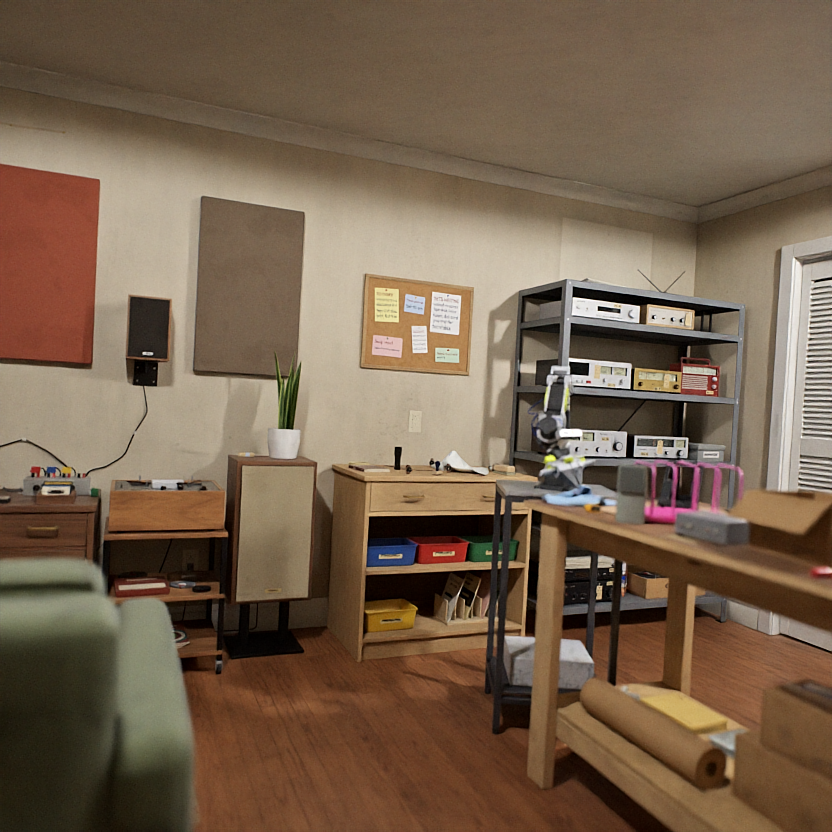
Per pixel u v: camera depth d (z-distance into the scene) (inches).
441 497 123.94
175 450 125.57
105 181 119.38
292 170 131.70
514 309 151.63
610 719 76.80
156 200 122.65
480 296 148.27
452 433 147.01
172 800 42.55
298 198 132.36
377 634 122.15
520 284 151.96
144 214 121.98
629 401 164.76
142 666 53.34
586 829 74.76
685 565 64.71
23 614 40.34
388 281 139.57
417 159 140.69
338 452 137.46
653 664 125.61
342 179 135.54
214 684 106.92
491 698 107.19
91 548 102.16
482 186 147.40
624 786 71.14
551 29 92.71
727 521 61.01
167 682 50.86
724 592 60.43
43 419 117.18
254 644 123.68
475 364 148.47
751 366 154.28
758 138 124.74
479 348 148.68
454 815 76.04
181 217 124.37
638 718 73.48
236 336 127.17
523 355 152.98
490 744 92.51
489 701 106.06
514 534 135.45
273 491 117.79
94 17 95.78
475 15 90.35
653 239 165.58
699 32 91.55
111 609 43.61
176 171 123.74
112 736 42.20
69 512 100.98
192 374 126.18
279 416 123.73
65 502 101.53
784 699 61.87
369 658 120.77
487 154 139.70
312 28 95.63
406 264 141.43
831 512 52.76
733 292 159.72
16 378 115.40
